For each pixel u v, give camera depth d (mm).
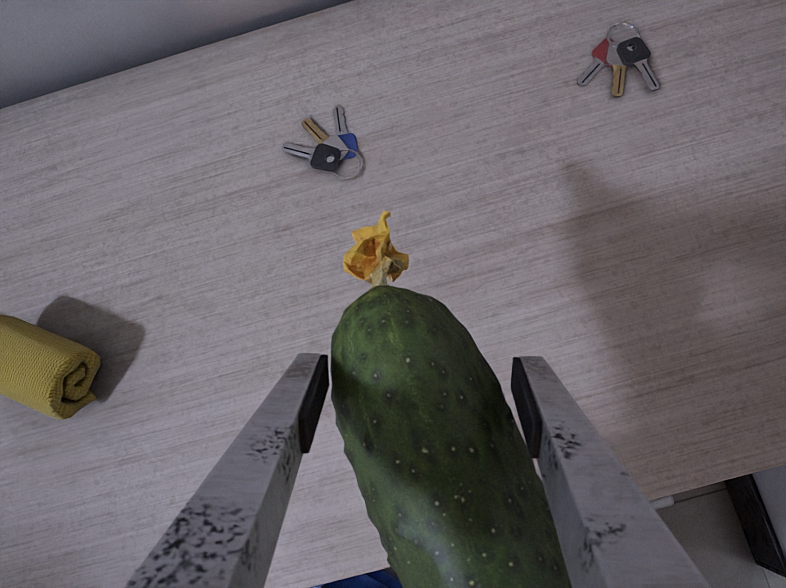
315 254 343
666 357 307
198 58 387
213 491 100
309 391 137
